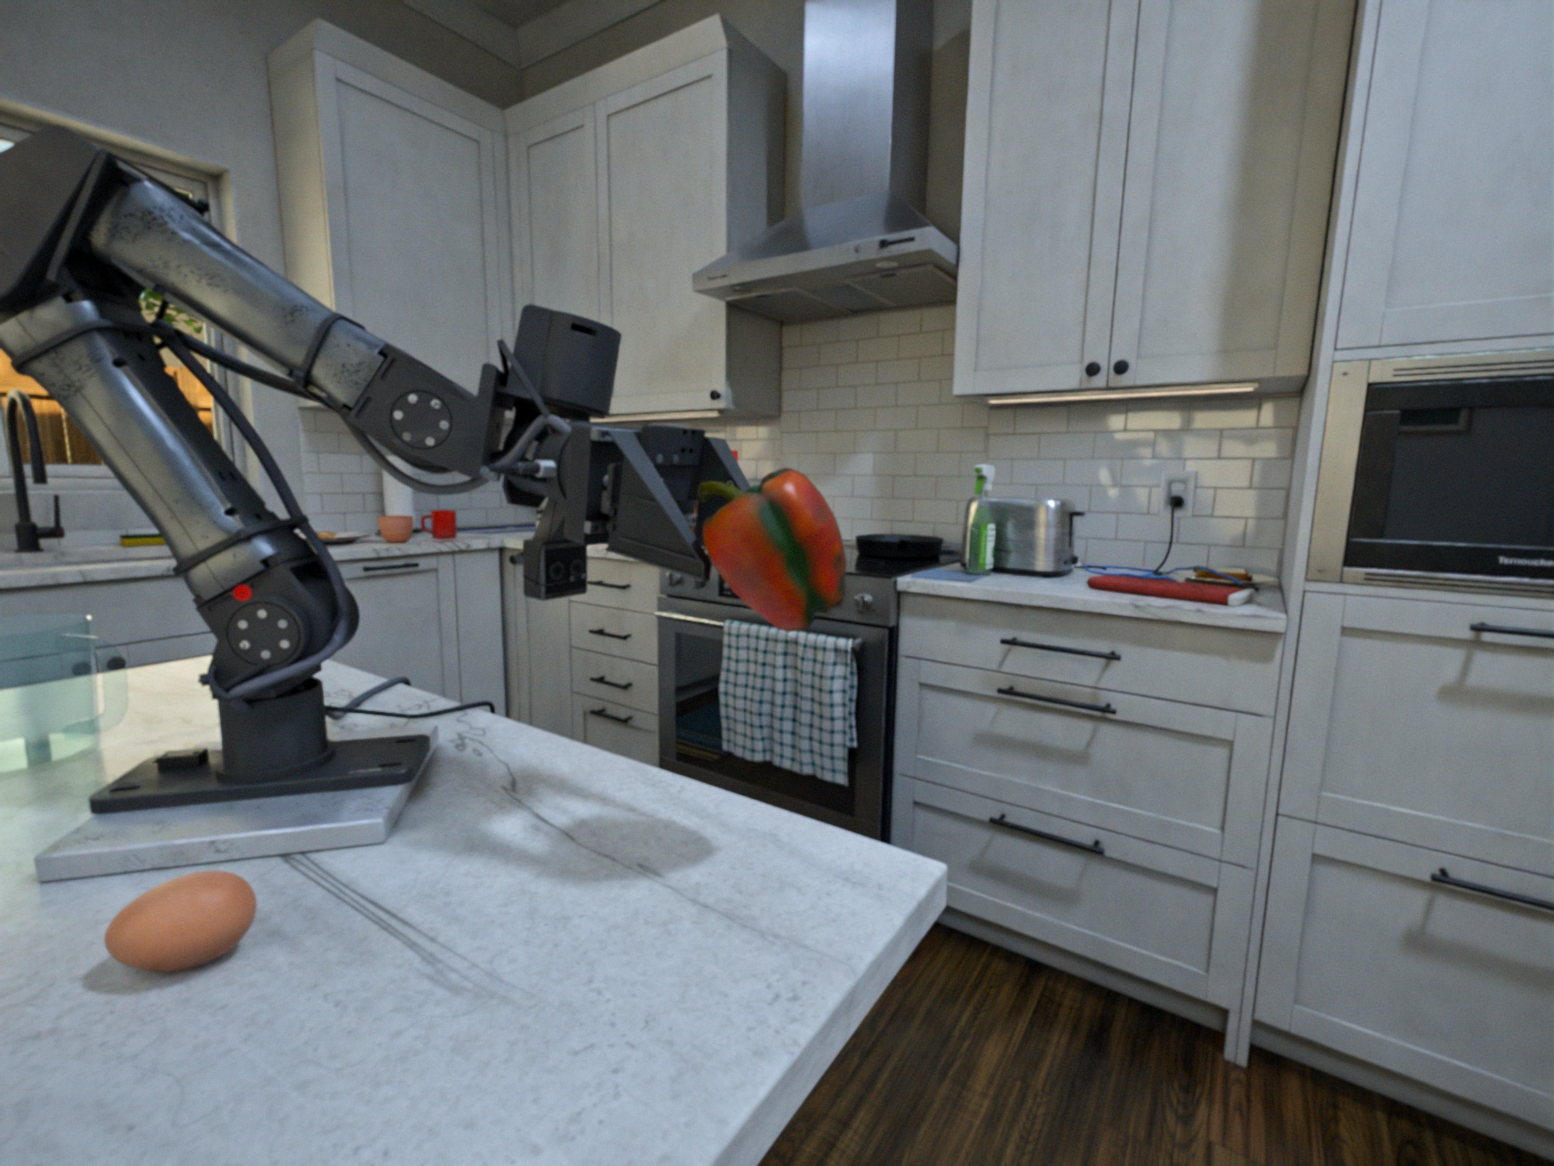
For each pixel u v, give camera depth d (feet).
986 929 5.796
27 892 1.302
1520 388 3.568
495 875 1.370
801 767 5.830
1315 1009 4.374
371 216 7.776
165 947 1.049
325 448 8.546
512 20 9.668
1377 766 4.071
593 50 9.444
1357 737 4.107
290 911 1.252
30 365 1.398
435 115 8.228
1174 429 6.130
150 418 1.460
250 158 7.705
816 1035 1.004
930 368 7.293
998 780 5.322
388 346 1.498
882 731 5.632
